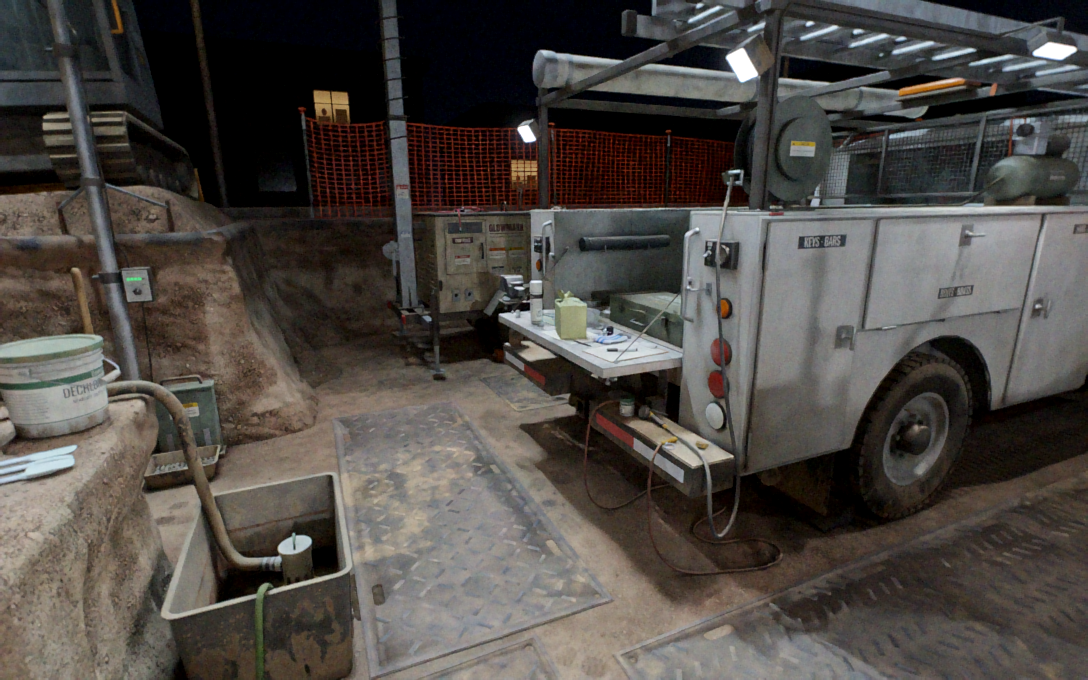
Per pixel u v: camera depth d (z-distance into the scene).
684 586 2.170
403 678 1.761
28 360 1.456
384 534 2.529
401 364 5.271
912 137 3.750
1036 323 2.641
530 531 2.540
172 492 2.934
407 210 5.229
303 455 3.357
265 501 2.192
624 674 1.768
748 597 2.107
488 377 4.828
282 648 1.648
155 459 3.146
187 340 3.370
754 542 2.449
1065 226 2.551
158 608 1.757
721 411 2.096
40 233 3.054
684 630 1.941
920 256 2.174
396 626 1.974
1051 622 1.960
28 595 1.005
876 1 2.132
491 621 1.993
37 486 1.263
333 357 5.540
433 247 5.114
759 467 2.071
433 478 3.036
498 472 3.115
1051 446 3.371
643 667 1.788
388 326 6.558
